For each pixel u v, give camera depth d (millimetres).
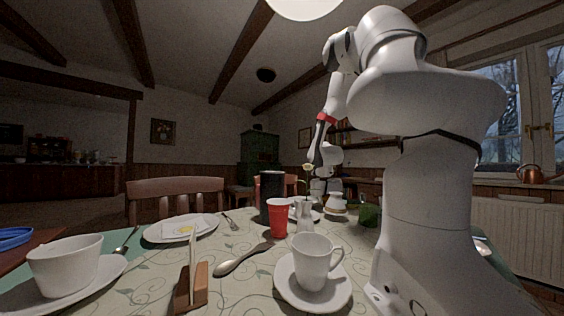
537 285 834
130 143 2246
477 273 136
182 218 486
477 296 122
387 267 201
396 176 207
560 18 829
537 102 994
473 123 169
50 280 161
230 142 3411
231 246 352
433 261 158
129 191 497
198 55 1831
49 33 1333
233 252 327
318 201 783
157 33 1474
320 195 686
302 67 2063
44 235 398
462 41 1234
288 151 3365
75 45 1527
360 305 199
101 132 3662
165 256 297
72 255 175
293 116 3255
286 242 379
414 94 164
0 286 180
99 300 182
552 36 924
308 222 379
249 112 3746
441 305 132
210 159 3111
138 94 2299
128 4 1056
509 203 955
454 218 161
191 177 680
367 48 277
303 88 2638
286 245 365
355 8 1220
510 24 999
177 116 2700
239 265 284
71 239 211
